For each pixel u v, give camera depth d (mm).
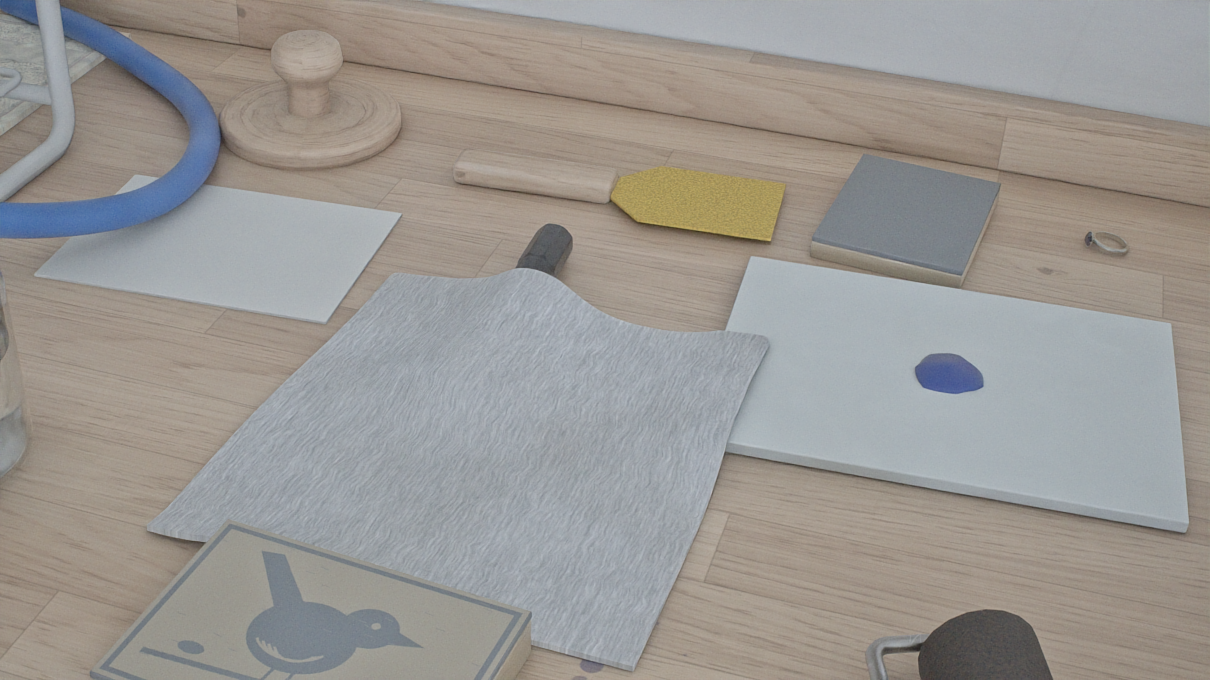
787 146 882
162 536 592
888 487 632
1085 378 688
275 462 627
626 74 904
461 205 813
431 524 600
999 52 851
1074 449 645
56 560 578
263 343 702
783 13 877
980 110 851
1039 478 628
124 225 758
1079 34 833
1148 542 608
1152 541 609
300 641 521
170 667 509
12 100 891
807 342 705
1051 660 553
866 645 557
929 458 637
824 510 619
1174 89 832
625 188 820
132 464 627
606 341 706
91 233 745
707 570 588
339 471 624
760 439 644
